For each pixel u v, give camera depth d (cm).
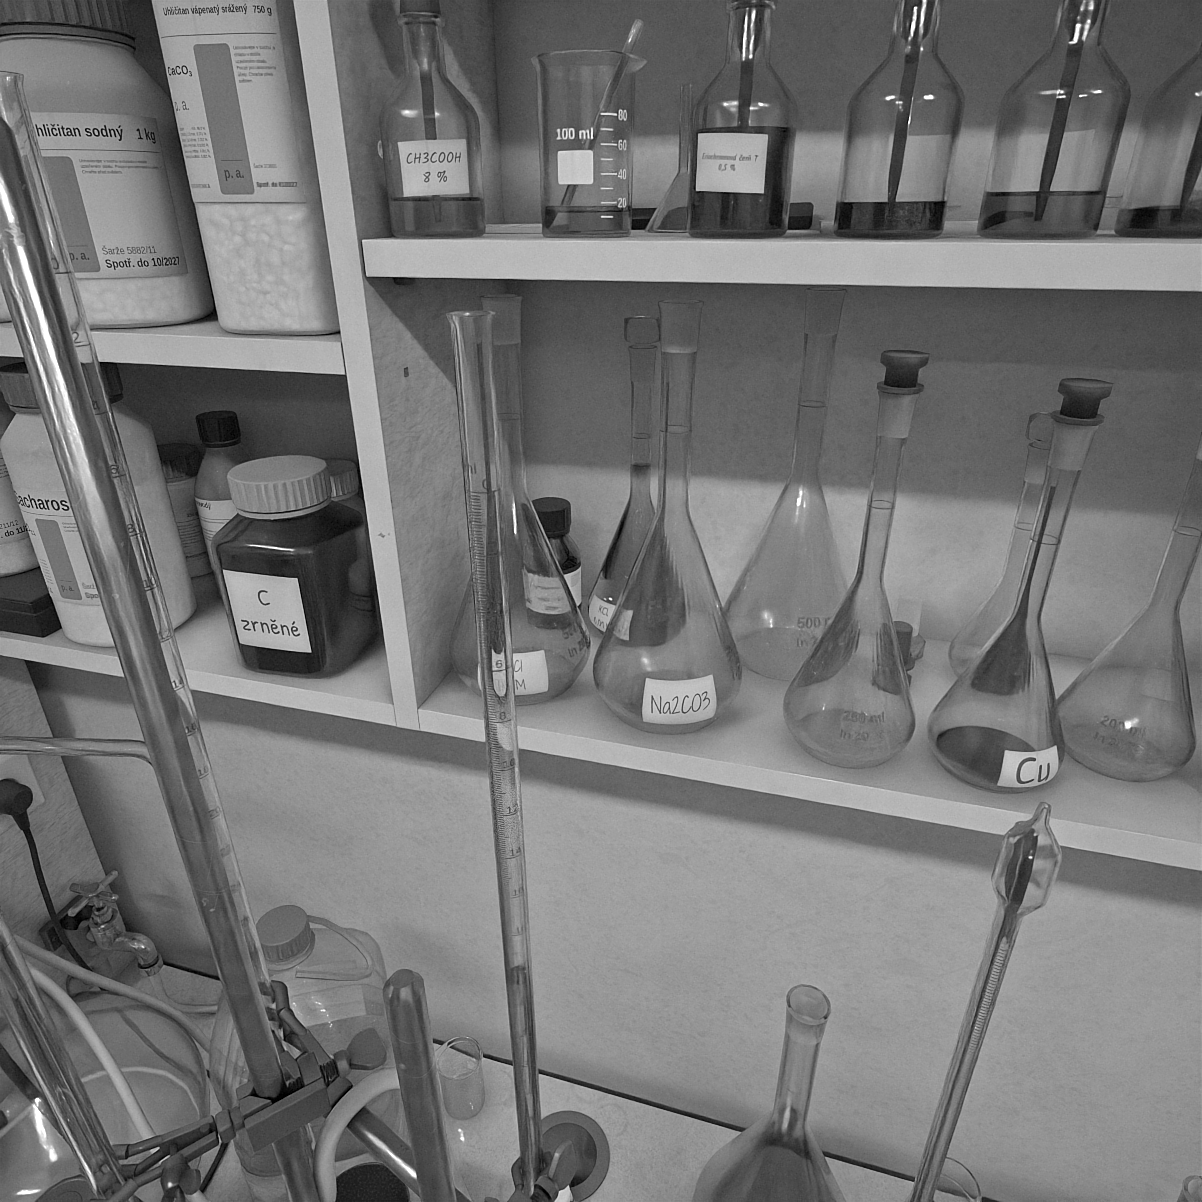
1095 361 51.5
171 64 41.0
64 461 21.3
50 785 96.6
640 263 38.0
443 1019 103.5
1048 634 59.9
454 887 91.7
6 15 42.9
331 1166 37.9
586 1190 85.6
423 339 49.1
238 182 42.7
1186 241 33.3
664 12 50.1
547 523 60.7
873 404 56.5
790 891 77.7
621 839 81.1
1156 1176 80.1
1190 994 69.9
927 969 77.1
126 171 46.2
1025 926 71.7
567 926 89.1
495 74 54.1
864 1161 91.9
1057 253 33.2
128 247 47.6
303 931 75.5
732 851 77.7
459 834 87.6
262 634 56.2
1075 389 37.8
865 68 48.4
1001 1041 78.3
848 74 48.7
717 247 36.7
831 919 77.8
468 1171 87.7
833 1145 92.2
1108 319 50.3
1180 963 68.8
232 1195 85.7
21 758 88.0
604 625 60.7
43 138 44.4
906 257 34.8
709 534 64.2
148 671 24.4
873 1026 82.3
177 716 25.7
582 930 88.6
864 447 57.9
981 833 68.9
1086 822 43.9
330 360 44.9
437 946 97.3
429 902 94.1
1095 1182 82.9
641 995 90.5
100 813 105.6
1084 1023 74.5
